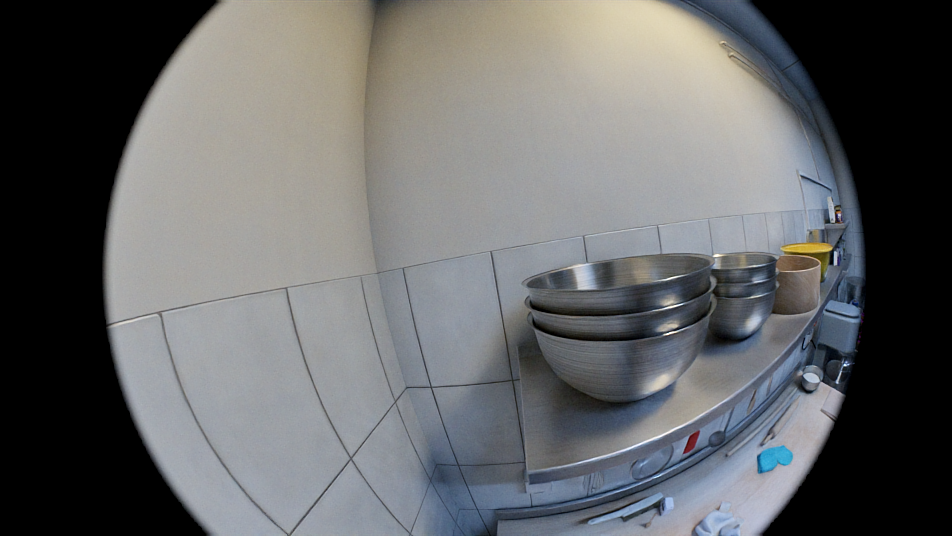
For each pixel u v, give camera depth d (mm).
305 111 279
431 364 526
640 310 187
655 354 184
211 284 132
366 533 193
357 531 180
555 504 527
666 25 348
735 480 225
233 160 153
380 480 311
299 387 234
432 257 506
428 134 486
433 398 534
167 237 69
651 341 182
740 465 267
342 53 348
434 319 517
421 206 500
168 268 71
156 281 53
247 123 160
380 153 500
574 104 446
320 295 325
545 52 436
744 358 201
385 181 504
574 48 425
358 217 469
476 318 507
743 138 371
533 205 477
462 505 570
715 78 354
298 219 289
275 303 230
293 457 169
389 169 501
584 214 468
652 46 384
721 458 377
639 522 337
